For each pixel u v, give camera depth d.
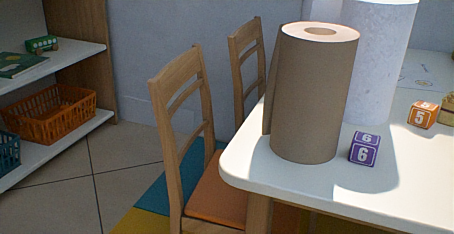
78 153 1.536
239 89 1.048
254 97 1.530
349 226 1.226
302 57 0.548
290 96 0.582
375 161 0.640
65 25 1.609
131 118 1.775
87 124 1.603
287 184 0.573
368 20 0.666
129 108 1.754
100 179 1.394
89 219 1.213
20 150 1.413
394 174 0.609
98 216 1.226
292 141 0.610
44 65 1.341
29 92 1.624
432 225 0.511
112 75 1.651
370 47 0.682
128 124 1.762
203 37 1.495
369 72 0.701
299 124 0.592
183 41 1.532
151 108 1.712
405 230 0.525
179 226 0.844
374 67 0.696
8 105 1.537
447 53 1.192
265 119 0.689
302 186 0.570
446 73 1.032
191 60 0.890
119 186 1.362
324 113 0.580
